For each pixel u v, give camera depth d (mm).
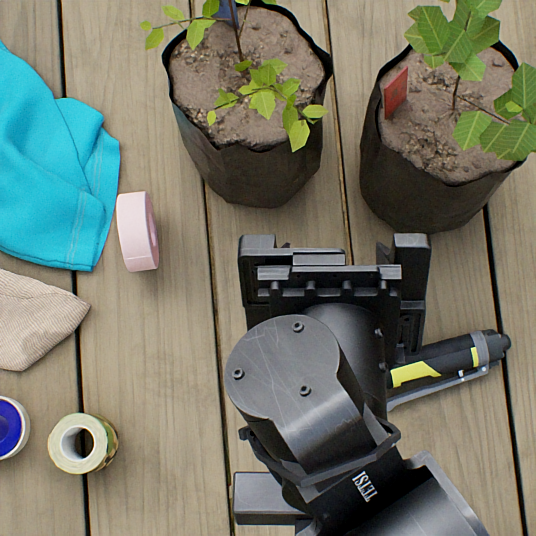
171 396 884
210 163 792
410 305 589
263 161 750
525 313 888
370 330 553
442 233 902
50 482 874
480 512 861
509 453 869
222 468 873
